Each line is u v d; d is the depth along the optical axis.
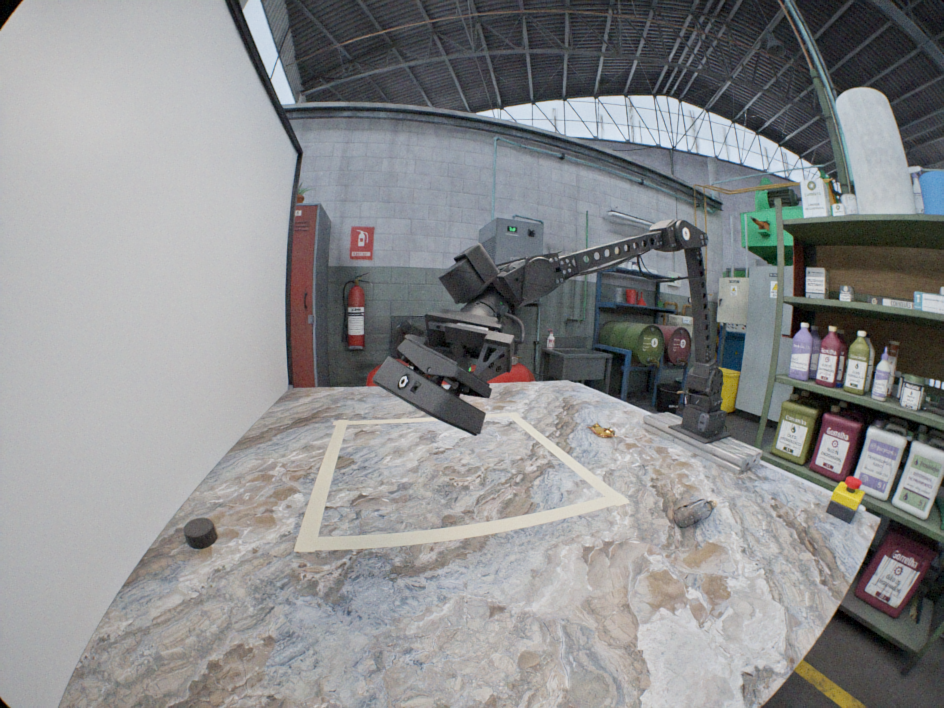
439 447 0.801
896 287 0.660
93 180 0.170
